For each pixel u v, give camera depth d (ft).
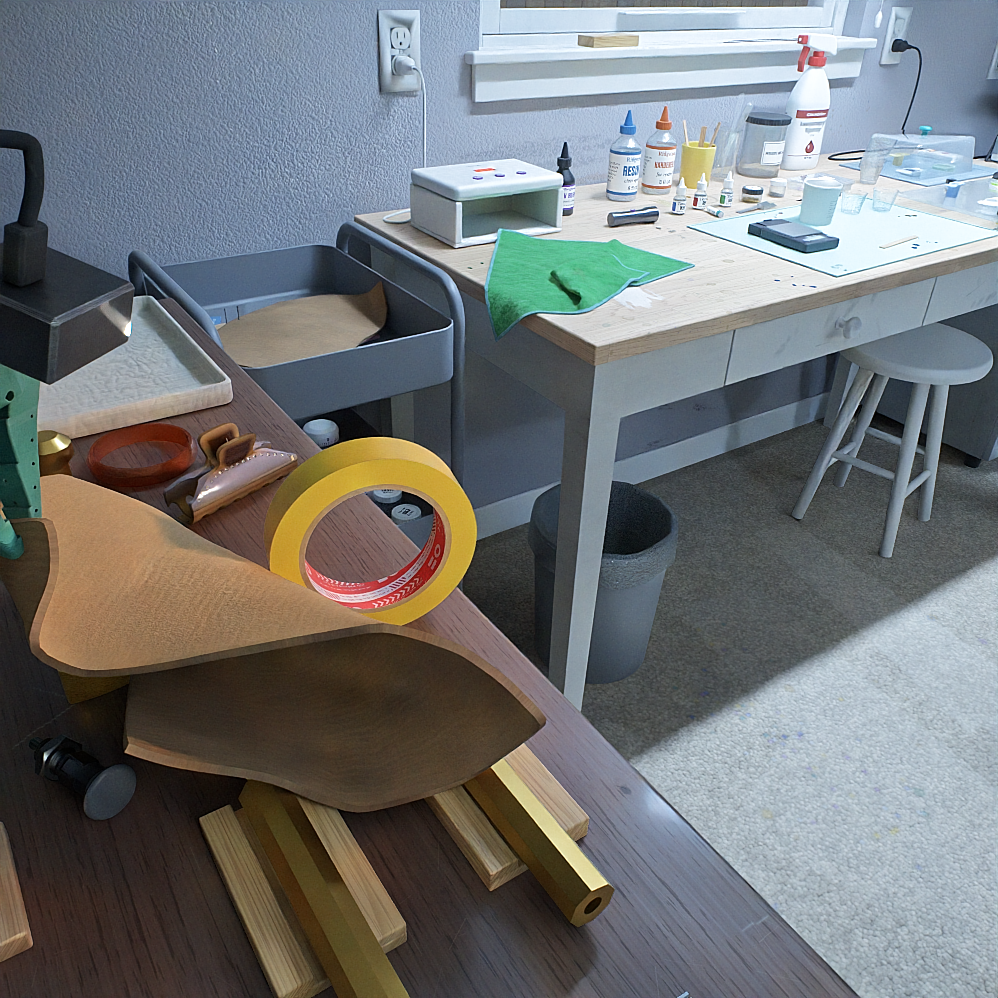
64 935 1.110
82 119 3.879
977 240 4.726
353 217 4.812
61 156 3.899
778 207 5.223
